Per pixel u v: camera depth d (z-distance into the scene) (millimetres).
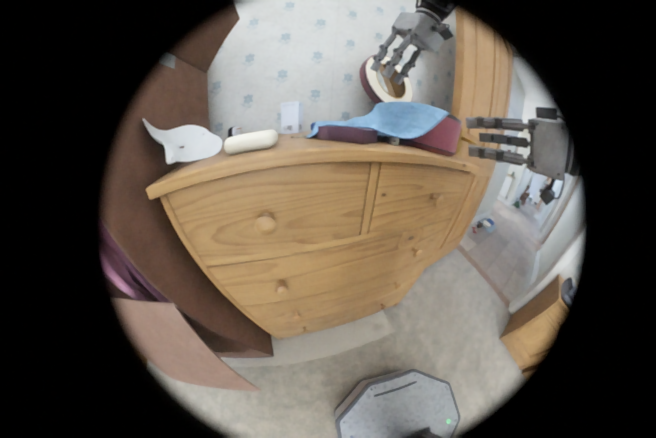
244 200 203
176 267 186
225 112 373
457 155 496
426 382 318
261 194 209
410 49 382
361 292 524
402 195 308
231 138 165
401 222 360
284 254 295
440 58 416
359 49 367
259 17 161
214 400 229
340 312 593
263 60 303
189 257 242
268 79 363
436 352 582
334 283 420
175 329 151
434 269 1129
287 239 275
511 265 1068
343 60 392
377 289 561
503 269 1040
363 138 236
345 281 434
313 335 711
